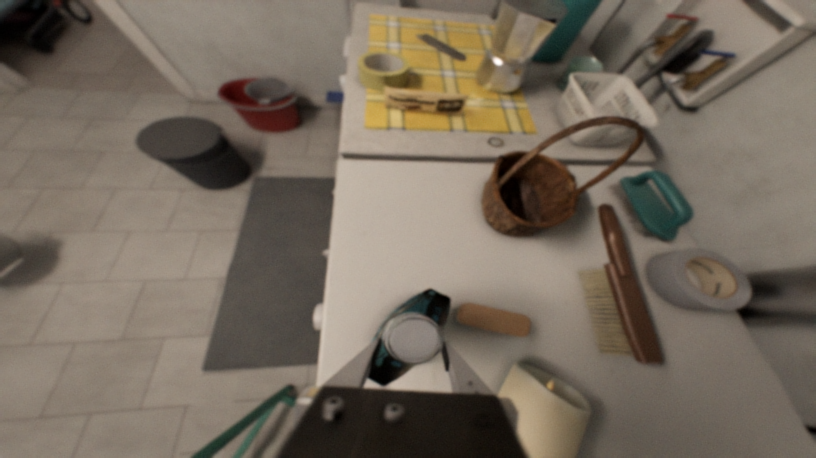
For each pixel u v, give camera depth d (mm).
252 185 1488
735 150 531
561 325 396
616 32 801
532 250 450
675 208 431
